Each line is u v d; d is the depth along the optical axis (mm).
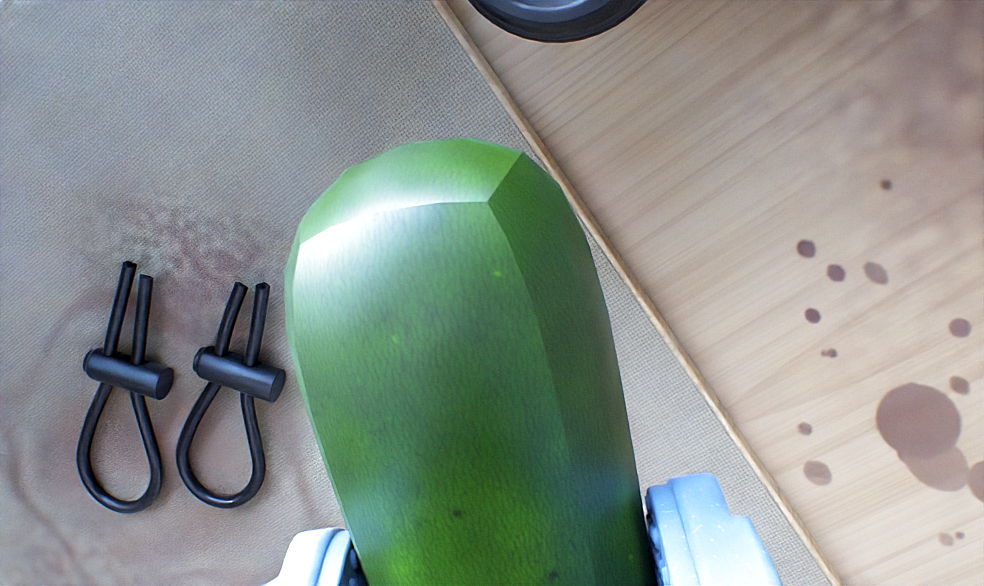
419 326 111
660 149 354
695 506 131
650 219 363
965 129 327
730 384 374
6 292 431
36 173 408
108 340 411
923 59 324
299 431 414
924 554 375
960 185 332
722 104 344
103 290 417
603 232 366
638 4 249
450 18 348
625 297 360
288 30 362
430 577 126
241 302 391
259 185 384
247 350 396
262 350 407
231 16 366
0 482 466
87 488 444
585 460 123
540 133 363
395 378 113
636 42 345
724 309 366
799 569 376
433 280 110
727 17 335
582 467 123
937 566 375
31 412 448
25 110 400
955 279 342
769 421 375
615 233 368
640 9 341
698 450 371
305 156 375
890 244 344
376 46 355
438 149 120
